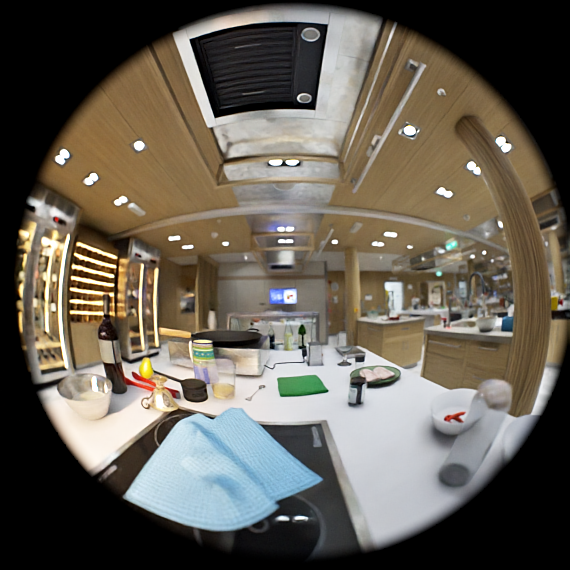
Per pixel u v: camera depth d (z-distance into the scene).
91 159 0.521
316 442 0.277
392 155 1.207
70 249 0.941
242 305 5.703
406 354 2.618
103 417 0.142
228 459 0.183
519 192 0.283
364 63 0.356
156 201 1.723
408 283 7.643
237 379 0.662
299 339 1.504
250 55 0.259
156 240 3.007
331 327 7.335
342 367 0.811
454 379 1.011
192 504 0.064
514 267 0.439
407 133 0.880
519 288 0.394
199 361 0.566
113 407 0.200
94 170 0.663
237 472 0.158
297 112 0.626
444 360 1.225
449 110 0.440
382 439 0.246
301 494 0.124
